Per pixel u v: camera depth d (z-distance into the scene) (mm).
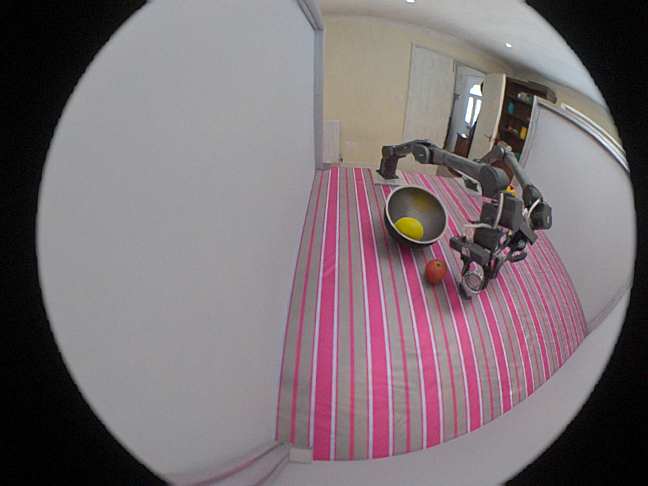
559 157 501
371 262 576
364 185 886
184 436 54
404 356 378
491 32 628
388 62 1809
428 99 2102
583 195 360
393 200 637
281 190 402
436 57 1623
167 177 96
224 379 149
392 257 590
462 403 265
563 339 271
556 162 537
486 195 391
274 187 353
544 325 349
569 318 318
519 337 352
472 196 891
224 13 71
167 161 93
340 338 415
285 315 450
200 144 127
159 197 91
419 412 273
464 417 235
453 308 458
